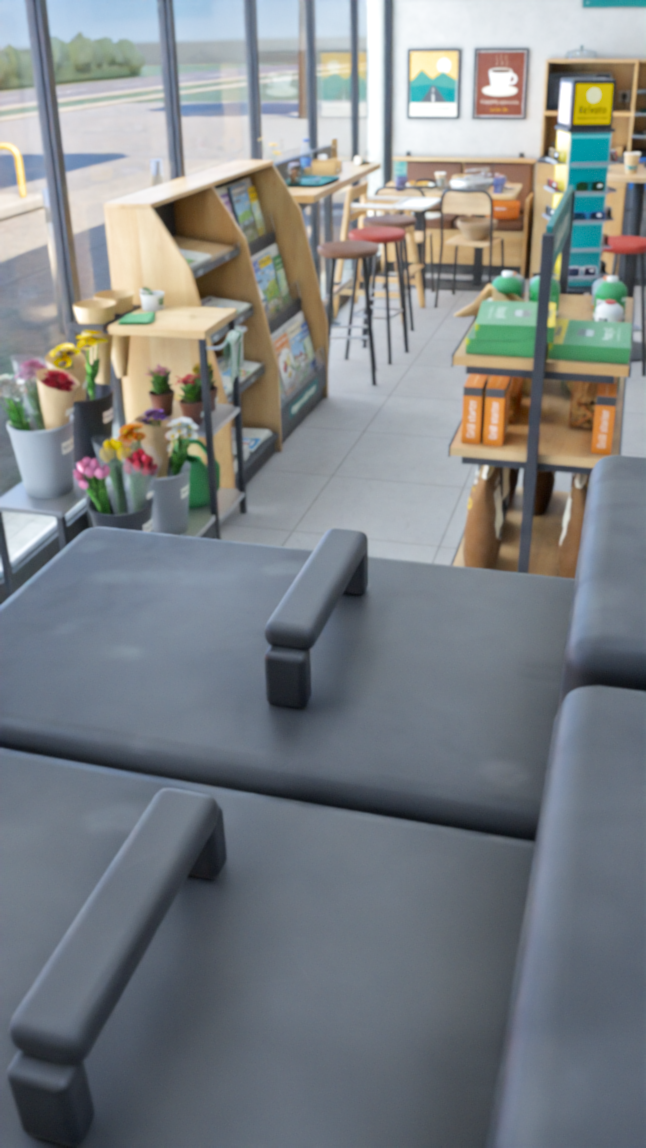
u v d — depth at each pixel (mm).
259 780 398
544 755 400
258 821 370
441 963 311
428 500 4430
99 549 568
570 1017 209
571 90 4044
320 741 411
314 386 5428
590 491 465
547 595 512
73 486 3571
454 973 308
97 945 274
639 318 7130
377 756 402
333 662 462
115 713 430
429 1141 259
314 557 475
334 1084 275
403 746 407
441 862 349
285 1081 276
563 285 3887
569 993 215
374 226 6365
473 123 8274
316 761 400
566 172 4180
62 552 569
